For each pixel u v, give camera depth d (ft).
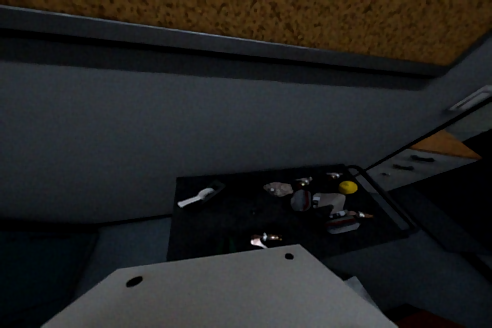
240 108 1.027
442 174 3.764
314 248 1.234
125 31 0.556
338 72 0.907
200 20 0.571
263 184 1.636
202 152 1.430
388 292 3.174
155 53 0.664
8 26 0.497
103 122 0.939
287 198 1.547
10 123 0.840
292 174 1.799
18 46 0.570
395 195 4.985
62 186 1.550
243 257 0.280
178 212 1.301
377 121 1.468
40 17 0.492
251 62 0.768
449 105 1.433
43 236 2.233
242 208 1.404
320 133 1.486
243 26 0.609
